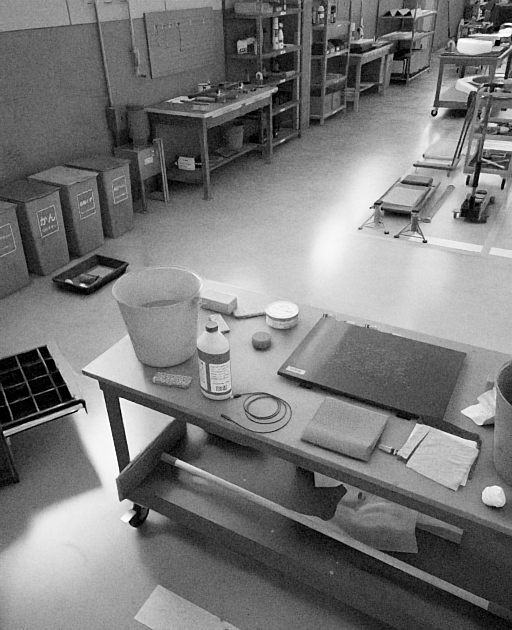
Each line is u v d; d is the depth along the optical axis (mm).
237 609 1856
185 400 1629
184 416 1675
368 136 7232
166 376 1706
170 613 1848
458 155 5894
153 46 5034
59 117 4307
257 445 1573
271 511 1904
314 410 1581
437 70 11760
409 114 8272
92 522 2163
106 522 2161
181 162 5479
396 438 1480
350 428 1499
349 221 4762
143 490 1998
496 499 1270
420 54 11012
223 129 6012
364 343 1827
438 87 7849
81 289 3674
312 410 1581
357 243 4367
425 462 1393
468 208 4640
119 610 1863
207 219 4866
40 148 4214
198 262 4128
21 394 2497
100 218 4313
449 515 1347
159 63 5154
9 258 3655
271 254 4225
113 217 4442
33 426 2320
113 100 4767
